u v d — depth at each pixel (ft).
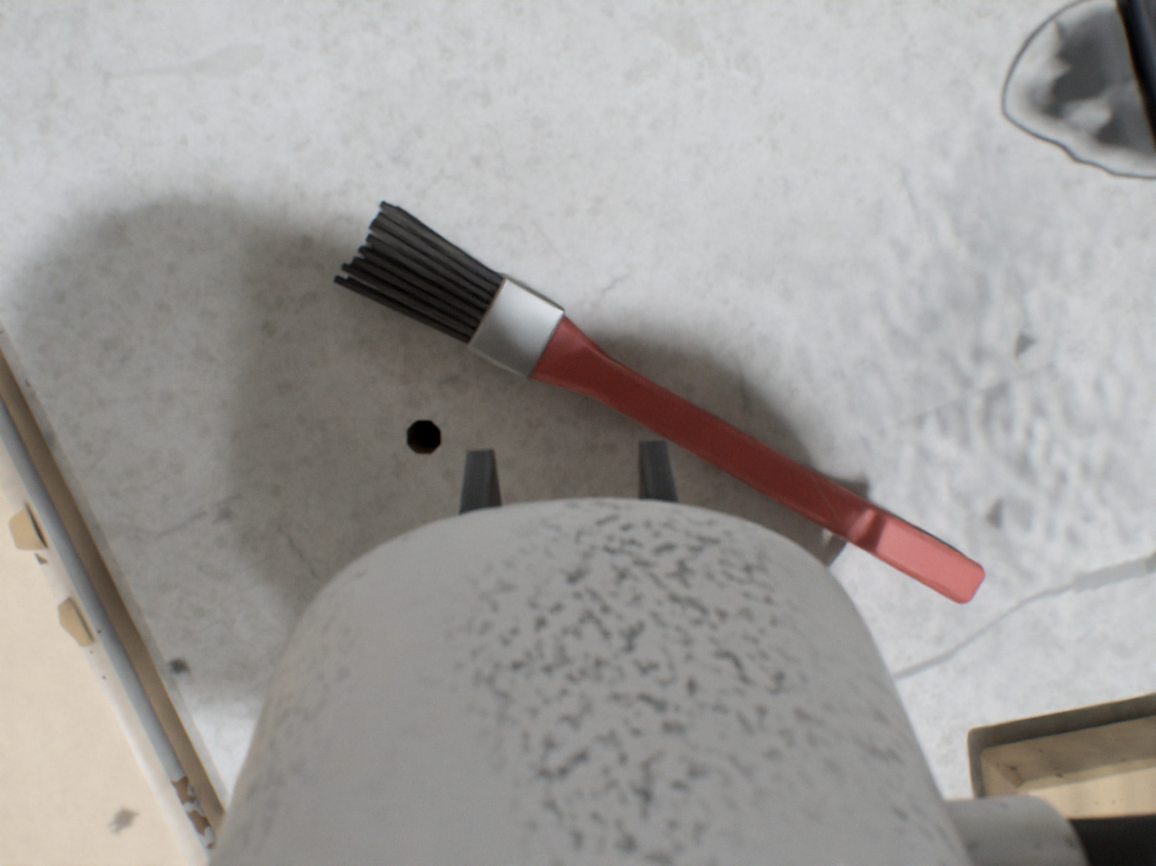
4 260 0.486
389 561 0.268
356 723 0.215
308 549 0.518
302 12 0.480
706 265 0.513
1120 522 0.551
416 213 0.498
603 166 0.502
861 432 0.532
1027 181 0.519
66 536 0.520
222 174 0.488
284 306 0.499
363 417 0.510
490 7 0.487
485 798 0.185
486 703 0.206
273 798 0.212
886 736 0.224
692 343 0.518
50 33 0.473
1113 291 0.532
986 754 0.550
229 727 0.528
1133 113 0.518
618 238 0.507
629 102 0.498
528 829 0.178
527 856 0.172
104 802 0.528
